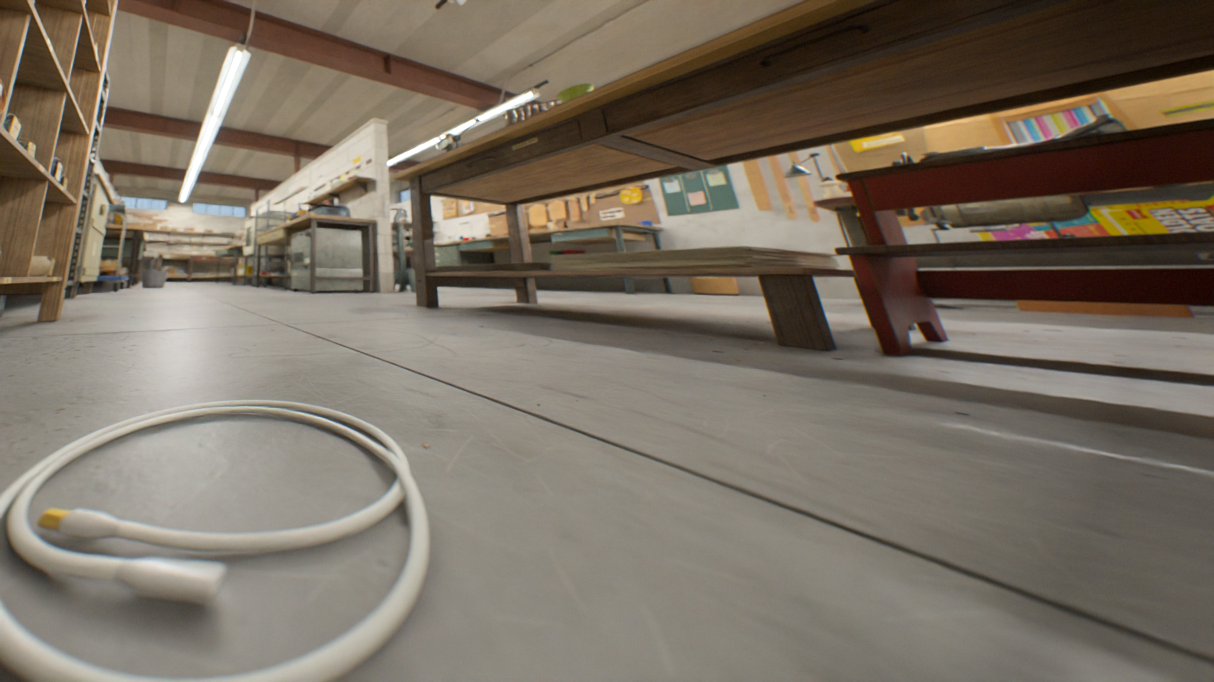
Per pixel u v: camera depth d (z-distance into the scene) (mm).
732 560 153
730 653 114
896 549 163
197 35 3054
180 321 955
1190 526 176
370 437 268
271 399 350
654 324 971
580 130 1031
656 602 132
